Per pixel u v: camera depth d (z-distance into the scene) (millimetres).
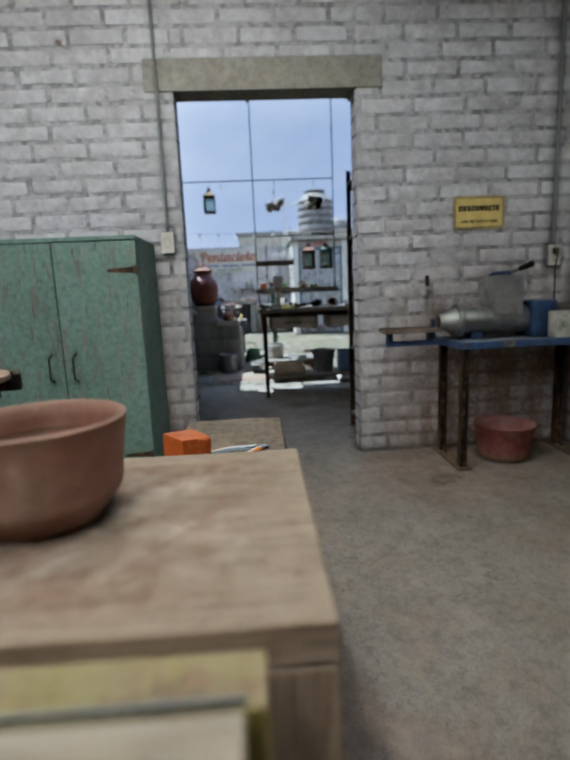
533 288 2936
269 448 1011
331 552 1878
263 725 228
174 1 2564
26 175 2667
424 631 1427
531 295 2944
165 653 324
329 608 339
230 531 455
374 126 2730
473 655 1327
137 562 409
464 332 2684
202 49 2611
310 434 3436
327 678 335
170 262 2791
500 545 1877
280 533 448
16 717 224
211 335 6416
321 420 3794
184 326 2855
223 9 2583
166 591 367
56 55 2576
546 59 2721
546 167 2819
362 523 2100
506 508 2182
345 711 1168
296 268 11120
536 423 2846
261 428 1163
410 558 1813
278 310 4516
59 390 2431
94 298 2365
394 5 2628
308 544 426
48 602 360
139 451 2508
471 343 2554
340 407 4187
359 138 2736
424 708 1167
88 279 2348
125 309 2382
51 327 2377
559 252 2872
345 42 2647
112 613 344
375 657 1334
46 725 223
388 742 1083
